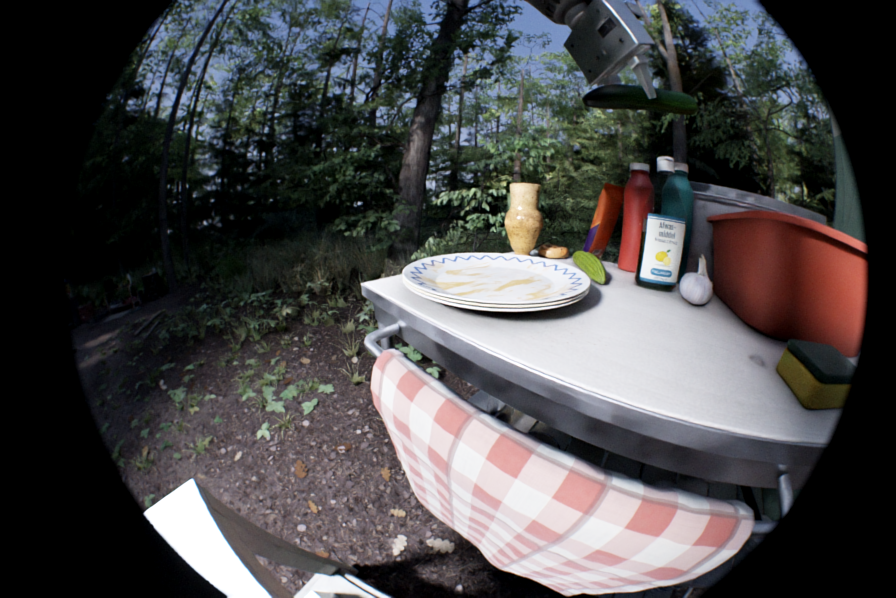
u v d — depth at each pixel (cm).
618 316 20.7
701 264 20.8
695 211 32.8
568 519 6.2
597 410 10.6
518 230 46.8
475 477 10.3
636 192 36.6
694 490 14.7
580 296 21.6
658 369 11.6
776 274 8.9
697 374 9.8
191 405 48.9
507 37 157.5
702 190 30.4
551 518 6.8
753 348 9.7
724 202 26.9
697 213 32.5
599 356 14.3
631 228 39.1
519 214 45.8
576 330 18.4
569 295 19.8
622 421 9.5
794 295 6.6
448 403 13.3
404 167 255.9
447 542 35.5
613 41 14.3
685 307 21.4
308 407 83.4
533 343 16.7
